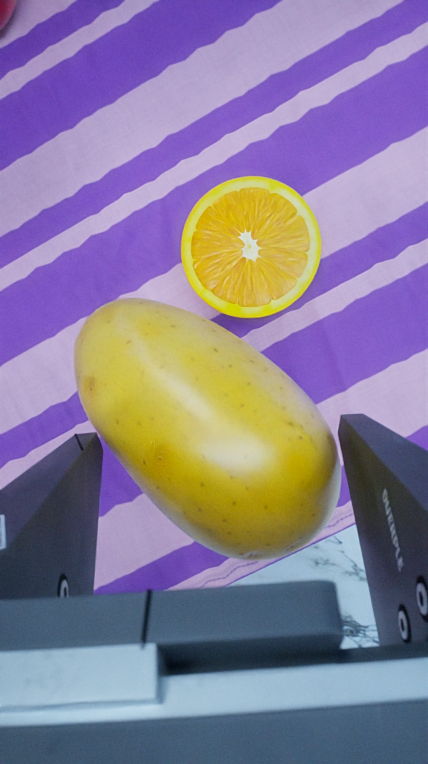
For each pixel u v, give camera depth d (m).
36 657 0.079
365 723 0.077
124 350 0.176
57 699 0.076
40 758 0.076
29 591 0.113
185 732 0.077
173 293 0.378
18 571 0.109
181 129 0.380
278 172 0.370
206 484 0.165
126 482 0.380
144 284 0.382
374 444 0.149
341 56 0.365
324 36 0.367
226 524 0.168
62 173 0.393
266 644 0.083
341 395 0.360
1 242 0.398
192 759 0.075
